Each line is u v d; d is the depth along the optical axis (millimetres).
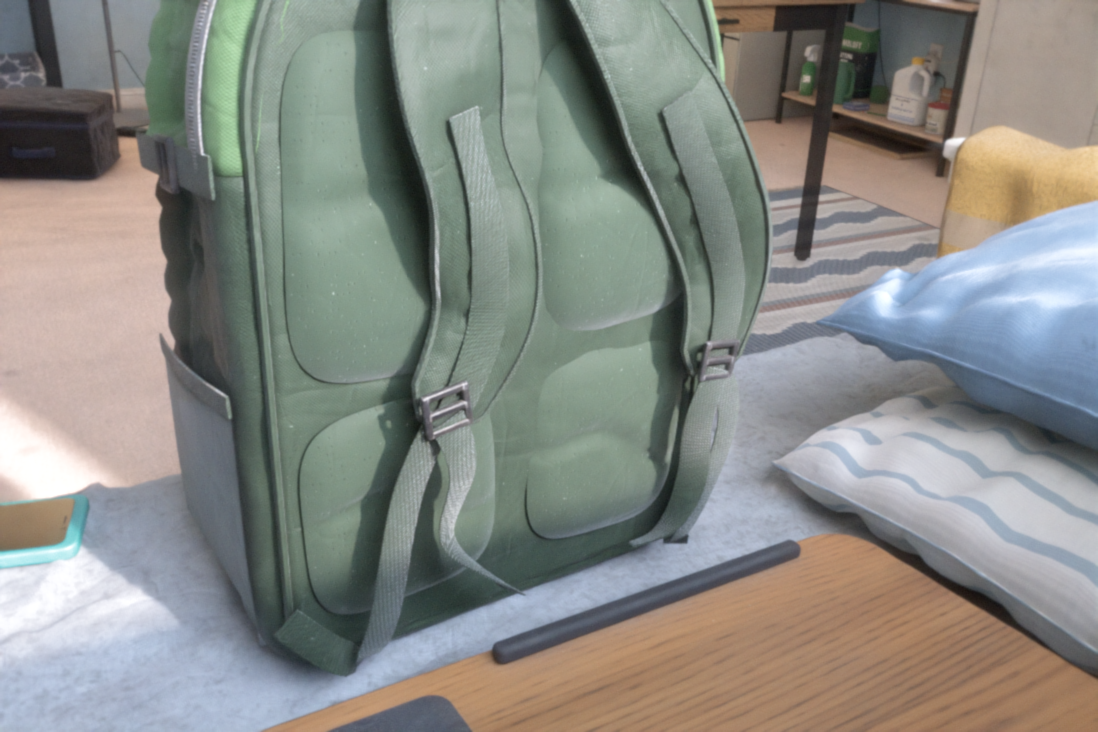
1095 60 3324
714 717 536
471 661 578
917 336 706
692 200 608
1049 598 629
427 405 543
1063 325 623
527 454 649
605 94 579
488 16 502
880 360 1080
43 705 608
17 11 4295
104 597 692
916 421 747
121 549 749
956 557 683
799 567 665
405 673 643
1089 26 3331
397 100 512
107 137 3680
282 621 600
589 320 628
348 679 628
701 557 756
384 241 528
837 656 582
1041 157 1103
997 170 1136
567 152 575
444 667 574
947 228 1210
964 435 710
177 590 700
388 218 525
